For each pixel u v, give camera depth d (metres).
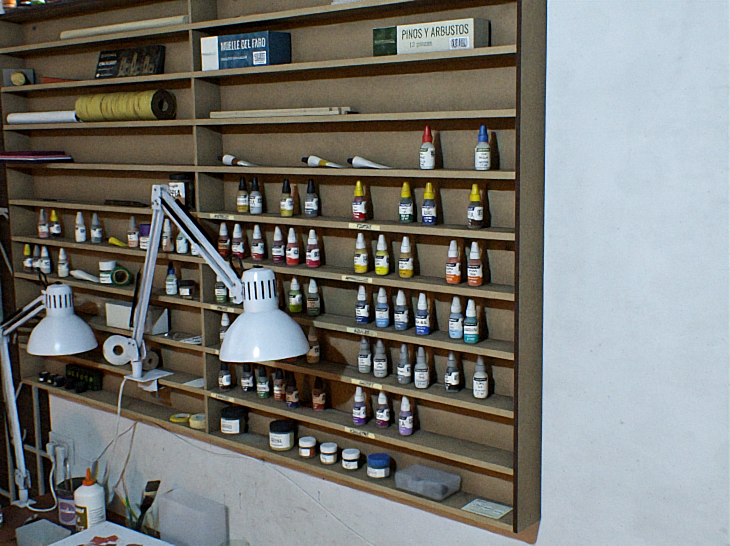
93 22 2.312
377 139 1.769
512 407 1.576
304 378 1.975
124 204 2.228
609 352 1.513
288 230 1.954
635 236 1.461
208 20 1.999
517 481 1.563
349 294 1.863
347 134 1.816
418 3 1.621
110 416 2.481
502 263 1.620
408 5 1.645
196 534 2.295
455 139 1.653
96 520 2.262
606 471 1.543
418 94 1.694
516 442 1.555
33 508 2.541
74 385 2.444
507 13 1.555
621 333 1.496
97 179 2.382
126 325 2.260
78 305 2.509
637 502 1.513
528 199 1.516
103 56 2.269
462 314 1.688
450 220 1.681
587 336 1.536
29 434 3.239
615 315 1.499
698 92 1.371
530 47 1.483
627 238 1.470
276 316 1.631
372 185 1.790
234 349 1.606
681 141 1.396
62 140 2.464
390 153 1.752
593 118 1.483
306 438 1.934
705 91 1.364
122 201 2.240
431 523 1.801
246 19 1.854
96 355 2.427
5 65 2.496
